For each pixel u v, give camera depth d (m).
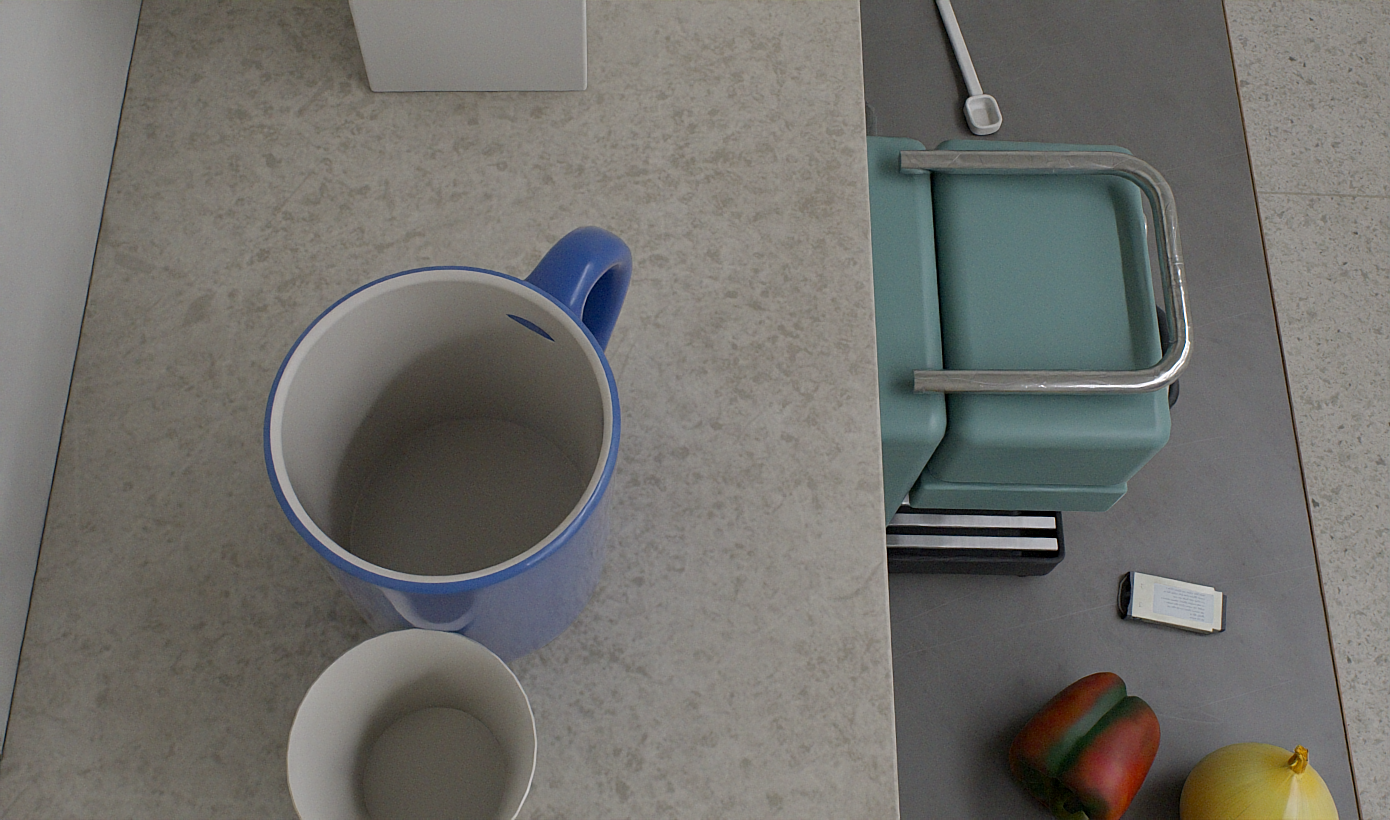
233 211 0.454
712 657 0.409
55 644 0.399
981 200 0.741
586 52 0.462
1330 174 2.182
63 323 0.423
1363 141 2.210
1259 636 0.961
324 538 0.318
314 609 0.407
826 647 0.413
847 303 0.456
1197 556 0.980
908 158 0.732
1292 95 2.234
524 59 0.461
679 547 0.421
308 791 0.342
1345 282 2.111
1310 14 2.298
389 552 0.408
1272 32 2.279
